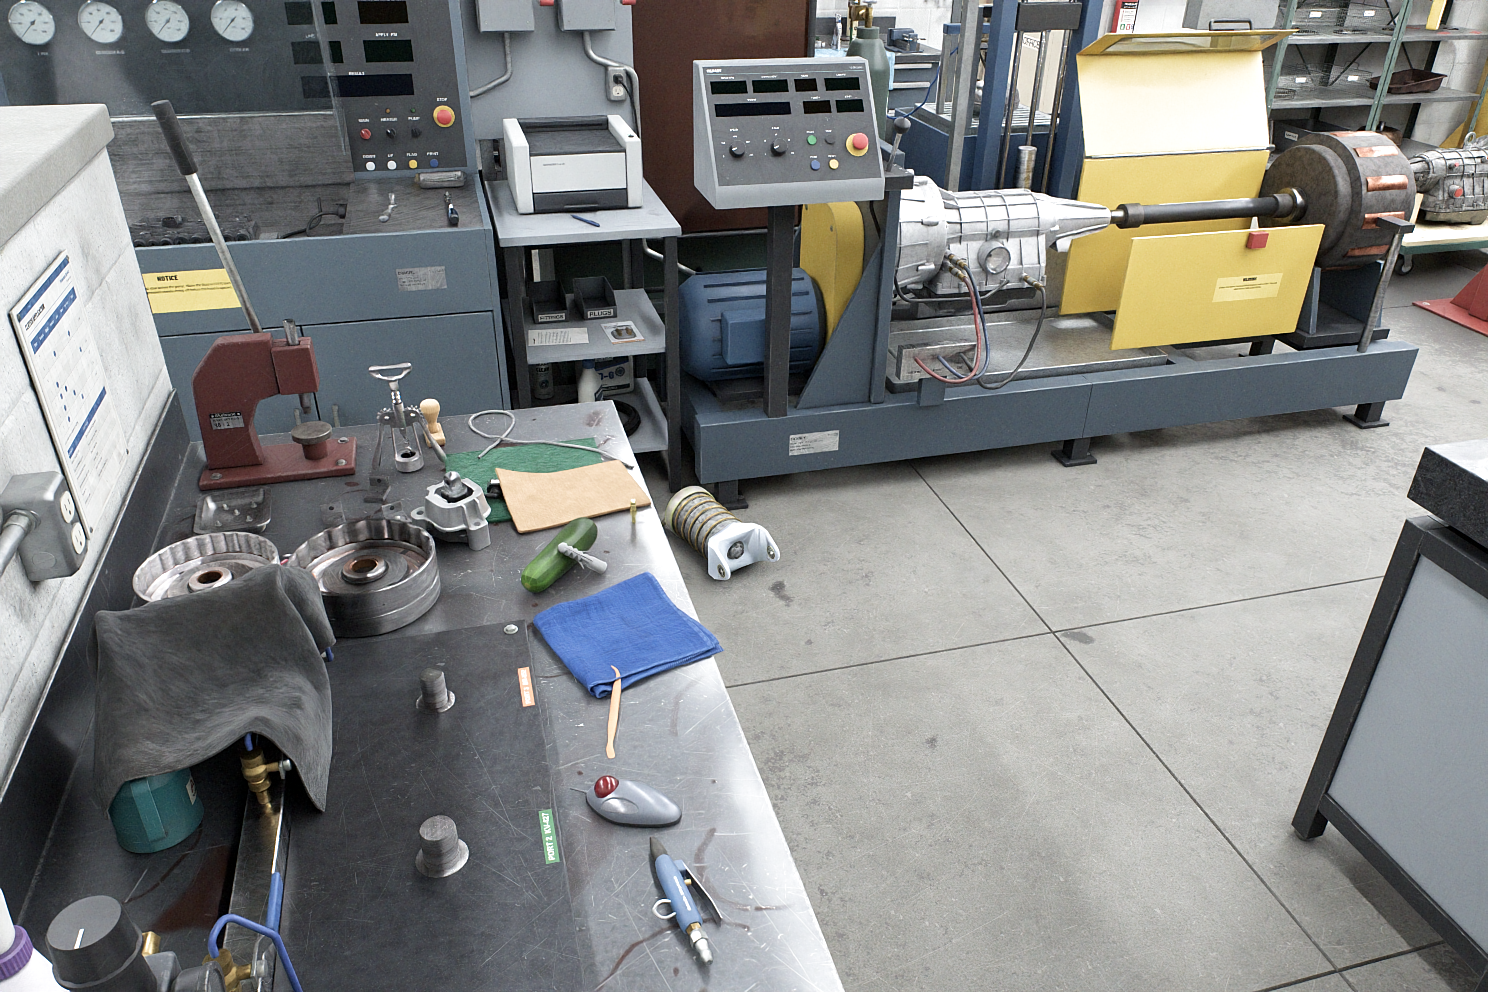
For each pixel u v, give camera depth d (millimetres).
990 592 3014
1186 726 2554
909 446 3450
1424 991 1956
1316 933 2060
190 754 1019
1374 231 3668
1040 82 4403
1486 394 4236
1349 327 3893
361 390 2898
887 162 3011
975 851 2217
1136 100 3727
